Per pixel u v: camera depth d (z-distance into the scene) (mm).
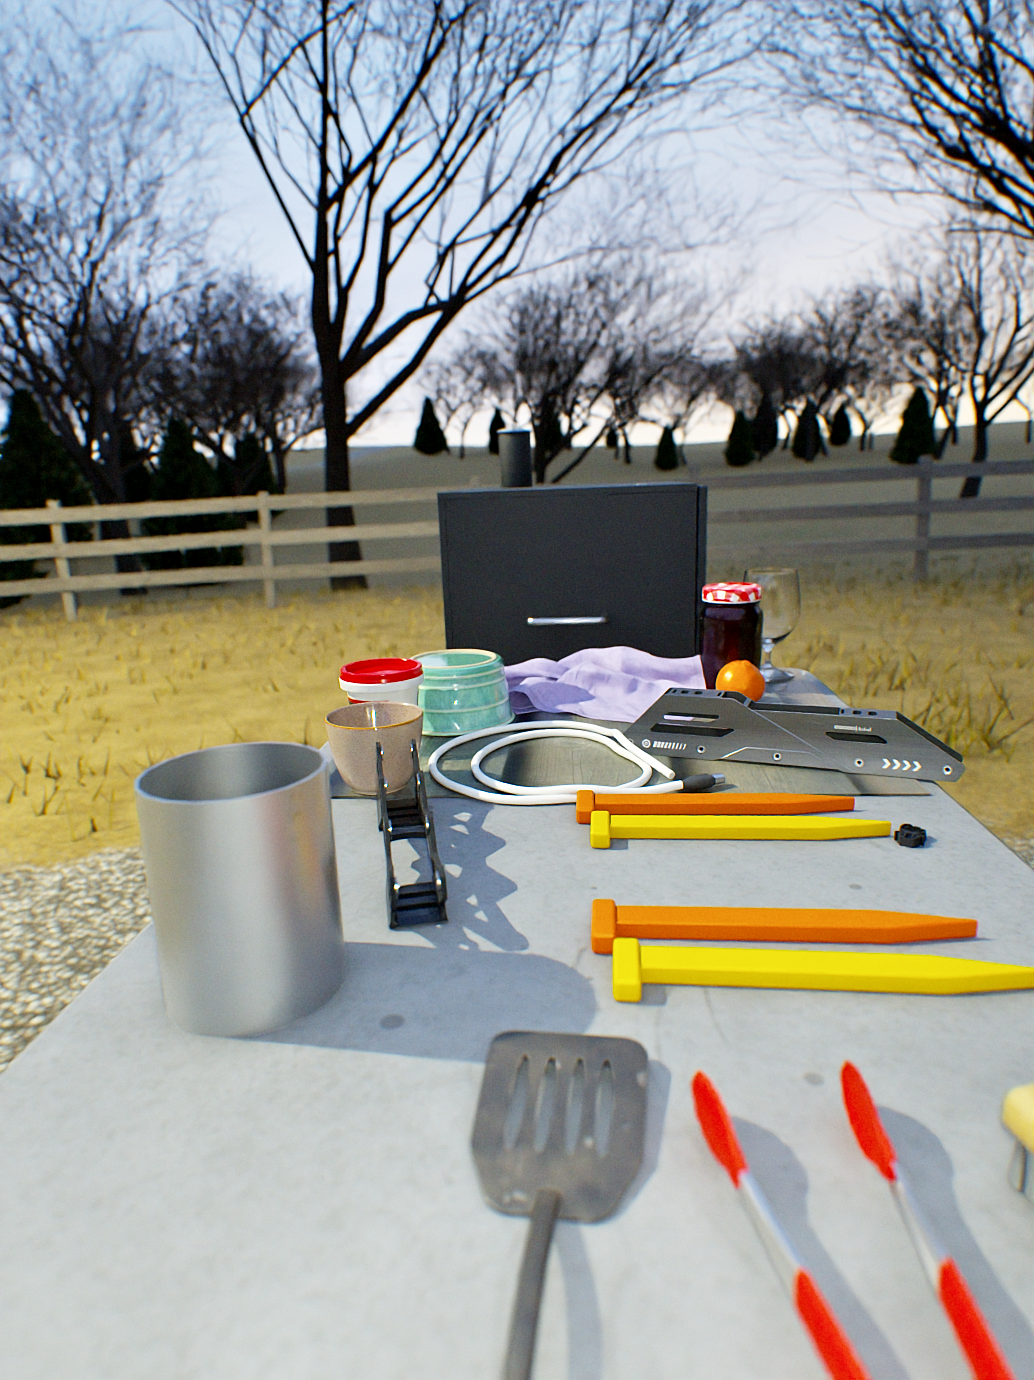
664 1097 398
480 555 1361
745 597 1064
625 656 1152
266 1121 393
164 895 444
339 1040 447
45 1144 386
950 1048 426
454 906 581
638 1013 460
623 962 483
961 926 520
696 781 761
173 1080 423
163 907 447
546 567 1358
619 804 722
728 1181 351
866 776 788
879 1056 421
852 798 716
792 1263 290
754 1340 288
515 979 495
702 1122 368
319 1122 391
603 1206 337
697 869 622
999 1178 349
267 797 432
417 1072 421
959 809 714
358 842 690
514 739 922
